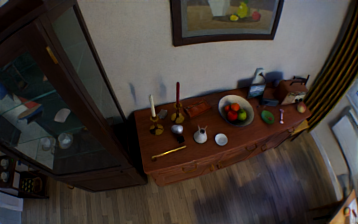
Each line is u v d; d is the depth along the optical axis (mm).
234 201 1343
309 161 1293
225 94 1090
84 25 534
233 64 914
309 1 417
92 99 509
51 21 273
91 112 480
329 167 1068
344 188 690
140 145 958
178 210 1414
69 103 422
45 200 1618
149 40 708
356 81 527
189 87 1043
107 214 1478
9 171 1153
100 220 1441
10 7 154
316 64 967
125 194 1596
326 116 1145
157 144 945
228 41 758
